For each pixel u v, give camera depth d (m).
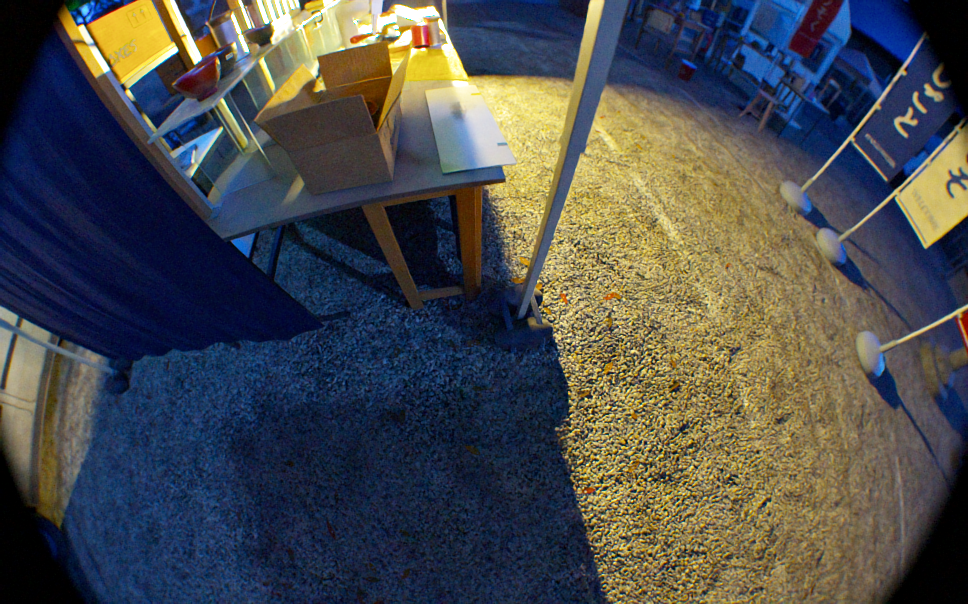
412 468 0.868
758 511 0.711
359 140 0.471
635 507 0.793
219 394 0.922
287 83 0.455
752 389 0.973
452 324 1.119
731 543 0.664
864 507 0.525
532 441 0.934
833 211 1.746
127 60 0.227
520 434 0.934
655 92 2.337
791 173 1.932
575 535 0.761
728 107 2.505
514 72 2.273
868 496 0.548
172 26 0.275
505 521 0.789
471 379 1.036
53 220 0.173
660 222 1.412
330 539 0.714
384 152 0.512
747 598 0.506
